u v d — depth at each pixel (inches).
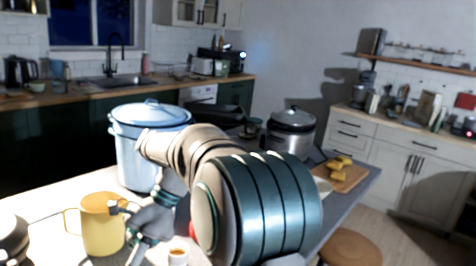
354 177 59.23
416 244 102.41
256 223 9.22
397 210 112.56
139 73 133.76
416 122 110.66
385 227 109.76
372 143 112.65
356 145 116.74
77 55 111.52
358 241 59.23
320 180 52.58
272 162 10.62
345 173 60.45
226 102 152.22
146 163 44.53
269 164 10.47
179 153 14.93
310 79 146.37
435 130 99.58
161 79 127.16
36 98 85.10
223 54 148.26
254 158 10.70
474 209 117.06
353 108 119.39
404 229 109.88
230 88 150.69
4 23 91.52
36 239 35.43
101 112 100.45
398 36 120.10
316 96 146.51
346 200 52.21
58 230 37.28
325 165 62.94
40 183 91.32
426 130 102.03
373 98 110.61
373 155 113.41
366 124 112.42
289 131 59.91
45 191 44.46
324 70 141.27
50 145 90.52
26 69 92.66
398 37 120.18
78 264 32.81
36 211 39.51
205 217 10.06
